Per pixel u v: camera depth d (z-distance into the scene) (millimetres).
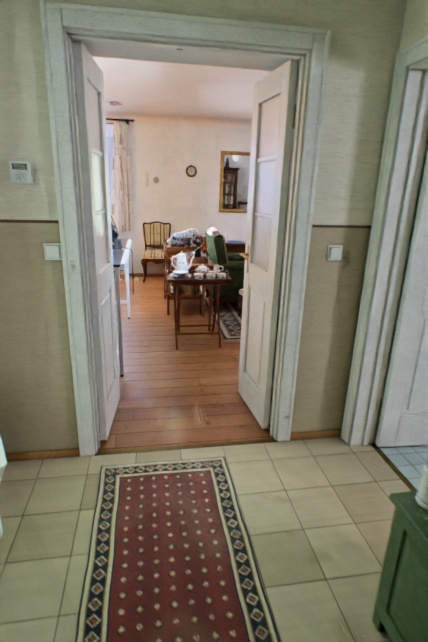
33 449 2255
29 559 1662
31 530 1800
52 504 1949
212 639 1382
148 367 3448
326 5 1806
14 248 1910
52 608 1473
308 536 1815
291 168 2105
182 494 2029
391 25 1876
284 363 2326
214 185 6670
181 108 5476
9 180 1818
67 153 1805
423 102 1885
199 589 1553
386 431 2421
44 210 1880
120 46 1923
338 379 2442
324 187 2061
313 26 1824
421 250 2083
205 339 4126
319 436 2533
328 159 2020
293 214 2093
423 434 2465
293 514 1935
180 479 2132
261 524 1872
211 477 2153
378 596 1417
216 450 2389
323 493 2076
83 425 2238
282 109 2066
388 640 1403
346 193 2090
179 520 1871
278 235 2214
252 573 1618
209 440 2481
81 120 1887
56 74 1705
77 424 2227
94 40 1752
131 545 1733
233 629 1416
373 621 1454
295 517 1918
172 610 1473
